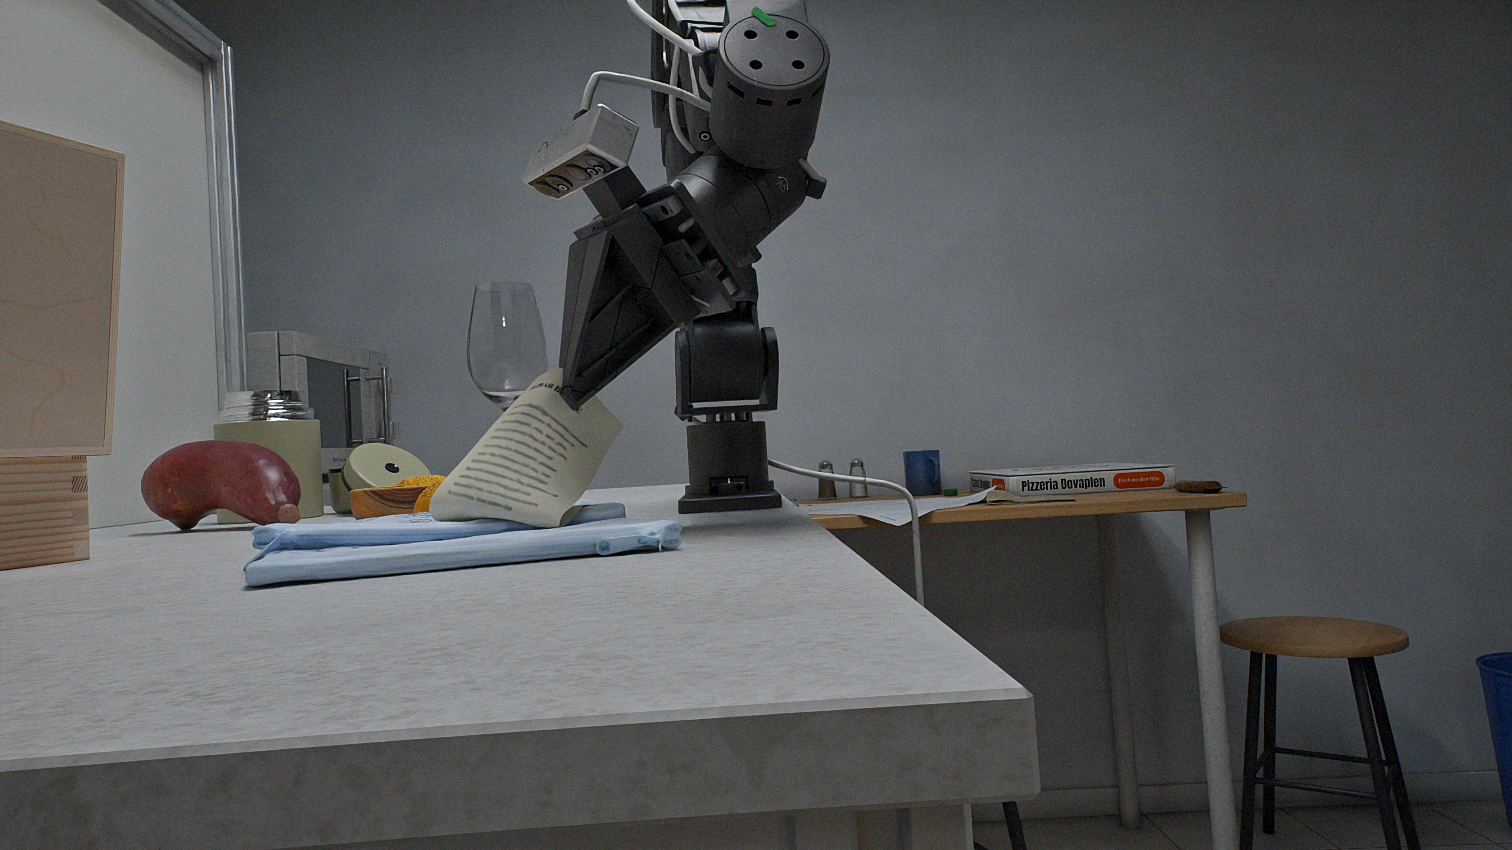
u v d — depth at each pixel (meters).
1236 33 2.403
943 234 2.393
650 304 0.581
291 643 0.273
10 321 0.591
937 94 2.405
